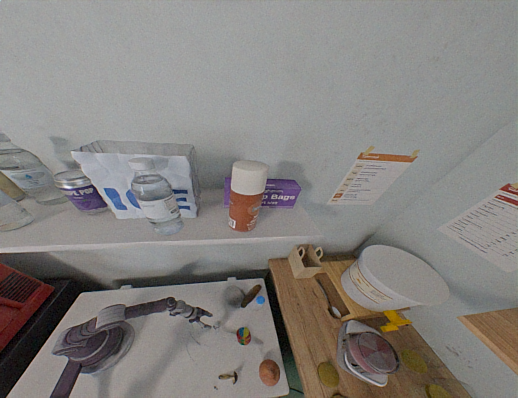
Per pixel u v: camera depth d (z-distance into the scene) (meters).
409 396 0.565
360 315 0.659
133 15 0.273
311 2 0.285
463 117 0.478
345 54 0.342
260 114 0.408
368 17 0.307
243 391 0.574
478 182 0.566
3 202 0.304
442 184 0.658
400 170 0.601
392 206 0.765
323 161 0.533
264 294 0.867
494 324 0.416
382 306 0.621
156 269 0.948
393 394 0.565
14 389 0.534
